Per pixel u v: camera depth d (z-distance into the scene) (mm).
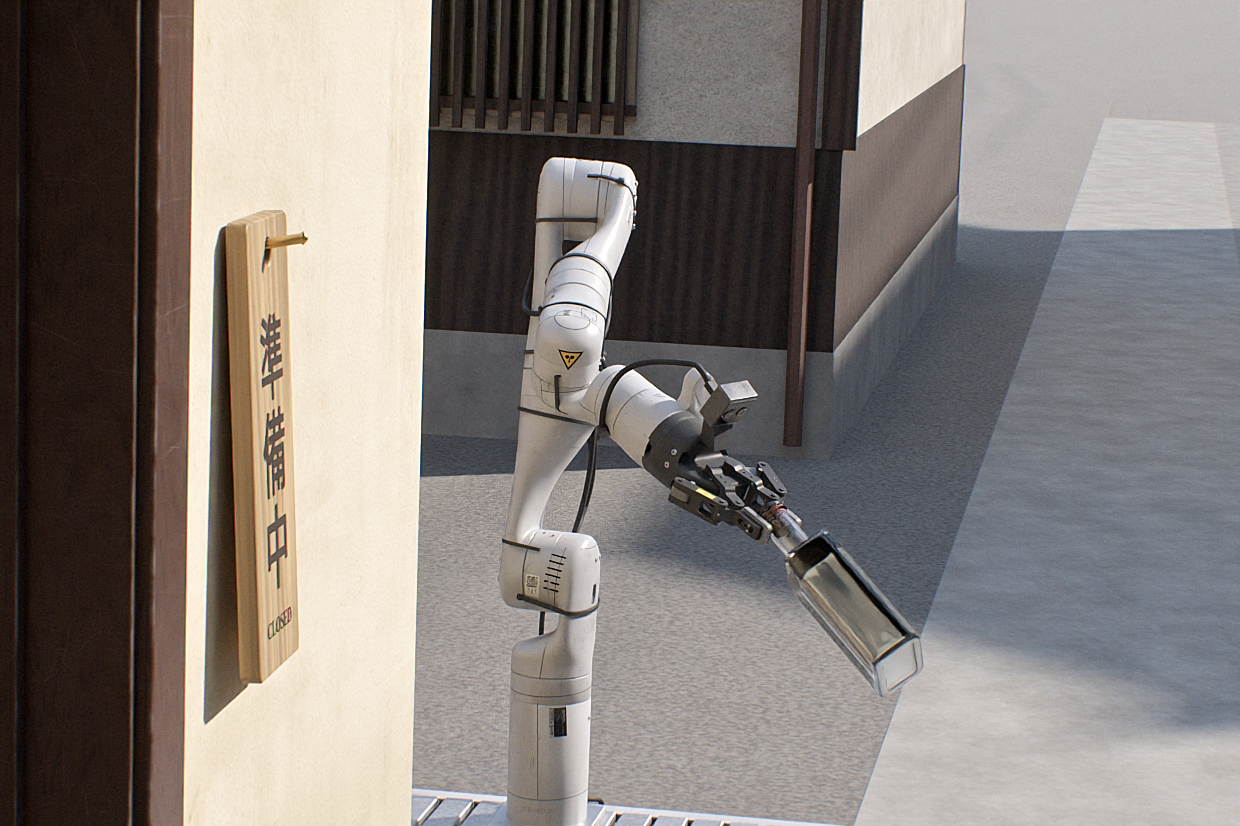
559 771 3555
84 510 1606
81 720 1624
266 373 1774
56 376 1597
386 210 2105
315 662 1995
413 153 2171
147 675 1622
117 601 1610
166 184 1593
